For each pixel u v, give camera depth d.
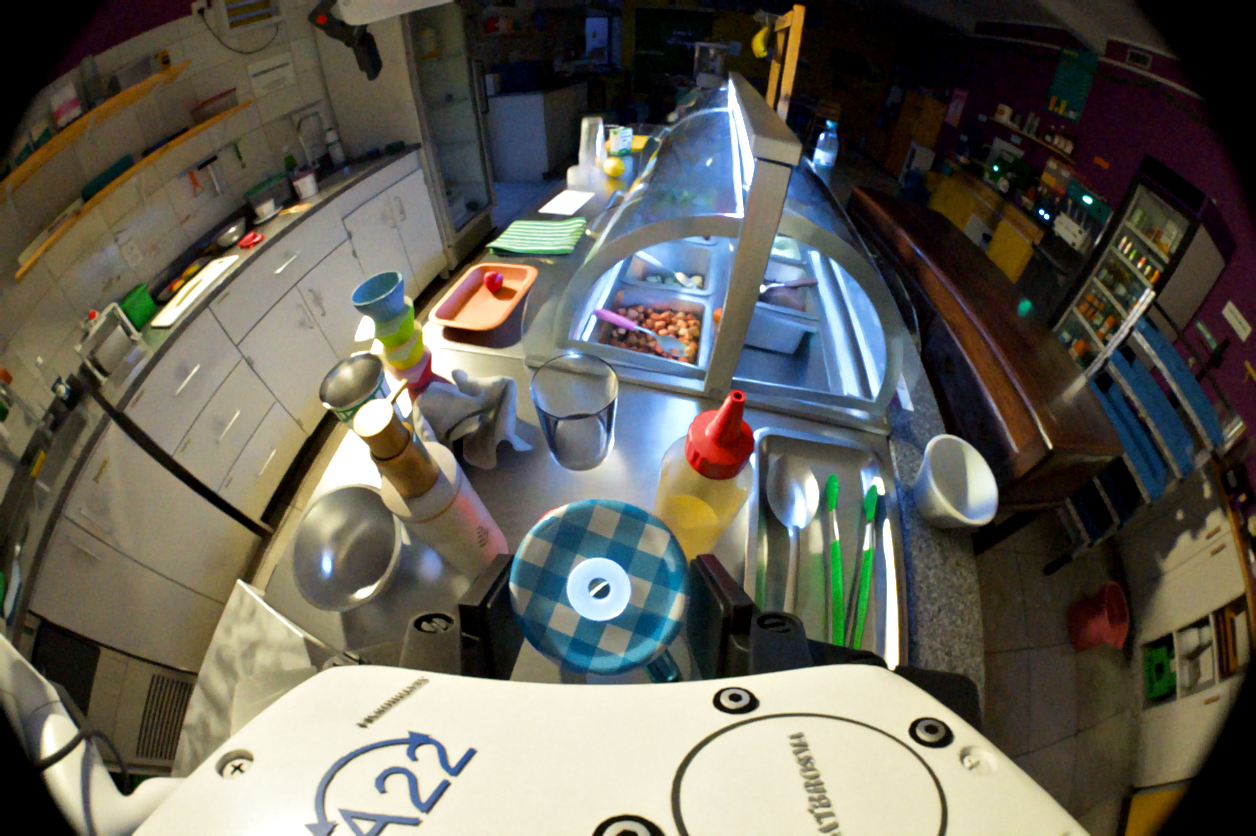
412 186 1.606
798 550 0.326
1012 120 2.001
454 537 0.251
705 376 0.464
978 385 0.749
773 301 0.654
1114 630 0.666
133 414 0.562
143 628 0.537
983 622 1.006
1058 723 0.645
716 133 1.363
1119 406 0.830
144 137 0.465
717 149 1.259
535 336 0.523
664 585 0.098
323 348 1.365
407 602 0.313
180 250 0.872
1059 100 1.220
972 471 0.347
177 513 0.742
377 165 1.308
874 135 4.887
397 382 0.474
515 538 0.356
